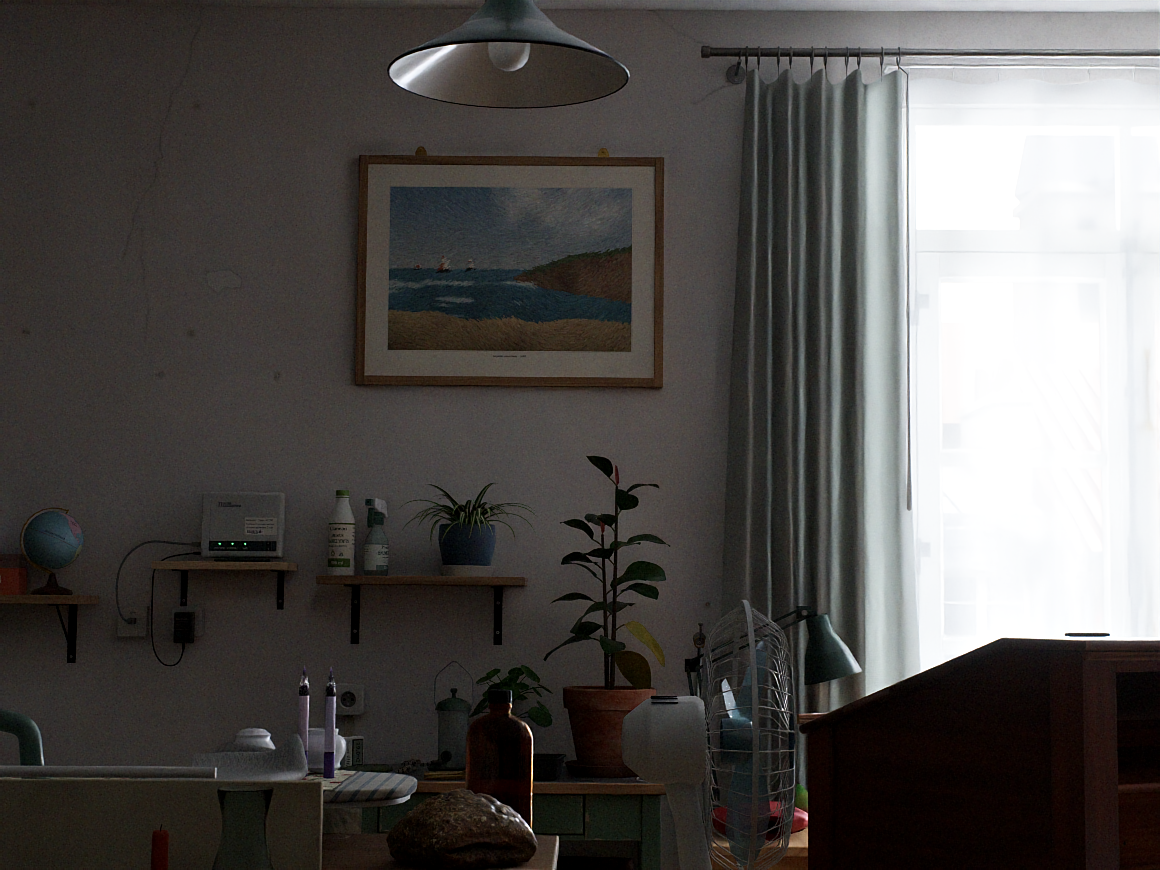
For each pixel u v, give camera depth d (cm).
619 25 464.5
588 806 407.3
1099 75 462.6
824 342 439.4
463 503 454.7
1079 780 271.6
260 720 450.5
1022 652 283.8
